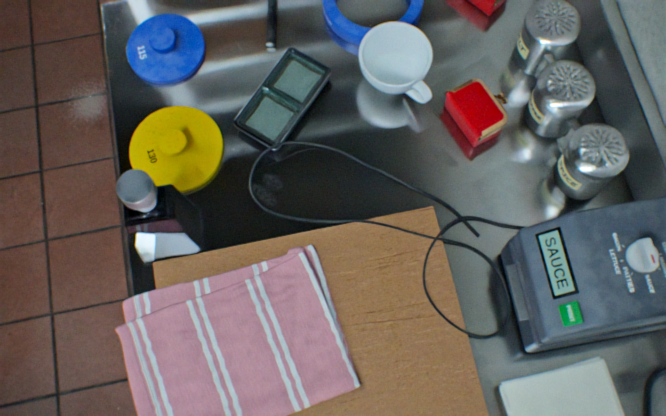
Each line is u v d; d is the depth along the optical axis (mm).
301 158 976
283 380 864
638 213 808
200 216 947
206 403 857
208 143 973
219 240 936
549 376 859
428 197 958
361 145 983
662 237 799
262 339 881
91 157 1954
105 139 1972
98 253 1862
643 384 877
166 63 1014
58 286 1833
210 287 908
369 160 975
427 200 956
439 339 891
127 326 893
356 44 1033
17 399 1739
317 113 999
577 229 803
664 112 886
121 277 1841
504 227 944
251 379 865
